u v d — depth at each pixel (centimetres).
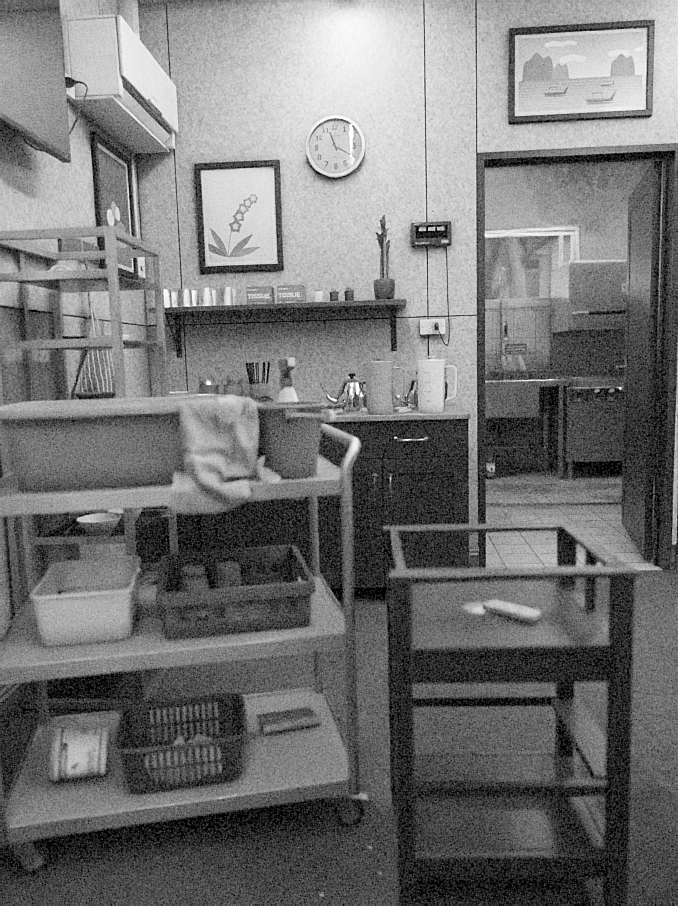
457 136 347.1
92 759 169.2
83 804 162.5
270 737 189.1
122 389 220.2
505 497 566.2
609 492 574.1
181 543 330.3
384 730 216.5
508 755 176.7
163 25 349.6
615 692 135.1
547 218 674.8
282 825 173.6
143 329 363.9
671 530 364.9
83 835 172.0
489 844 144.5
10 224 236.7
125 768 164.2
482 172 348.1
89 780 171.9
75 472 157.0
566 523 170.2
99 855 164.8
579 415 625.7
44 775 174.6
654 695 233.5
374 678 251.9
